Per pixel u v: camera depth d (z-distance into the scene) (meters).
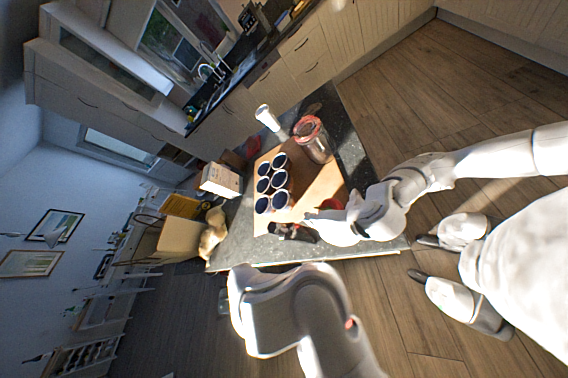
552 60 0.922
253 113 2.319
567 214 0.157
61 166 3.208
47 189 2.973
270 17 1.839
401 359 0.847
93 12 1.714
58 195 3.053
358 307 1.044
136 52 2.038
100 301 3.029
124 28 1.827
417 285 0.920
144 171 4.240
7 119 2.039
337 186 0.509
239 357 1.412
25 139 2.607
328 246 0.454
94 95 1.952
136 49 1.995
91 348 2.659
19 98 2.015
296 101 2.204
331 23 1.524
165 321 2.345
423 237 0.968
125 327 3.105
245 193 0.826
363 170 0.481
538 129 0.189
